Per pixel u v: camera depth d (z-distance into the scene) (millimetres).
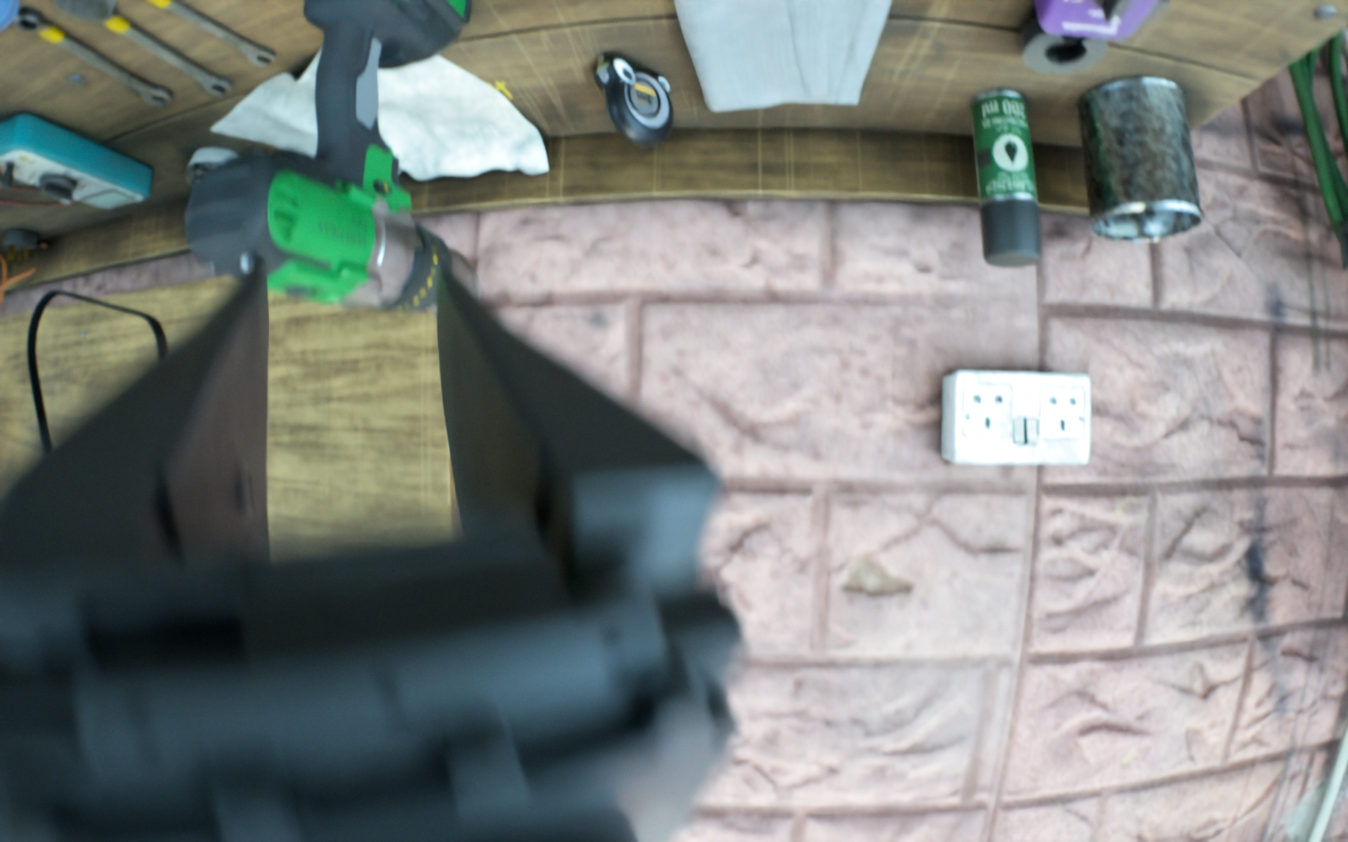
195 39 323
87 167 420
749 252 577
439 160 544
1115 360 538
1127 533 549
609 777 55
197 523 58
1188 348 528
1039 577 560
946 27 356
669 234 583
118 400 55
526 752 52
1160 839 539
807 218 572
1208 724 528
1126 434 546
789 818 592
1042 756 561
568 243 595
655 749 56
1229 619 531
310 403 585
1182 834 537
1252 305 522
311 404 585
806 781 587
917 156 524
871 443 577
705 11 344
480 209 584
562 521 69
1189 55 320
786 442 580
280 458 591
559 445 71
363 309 575
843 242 569
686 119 529
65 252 650
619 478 68
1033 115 461
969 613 563
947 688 569
